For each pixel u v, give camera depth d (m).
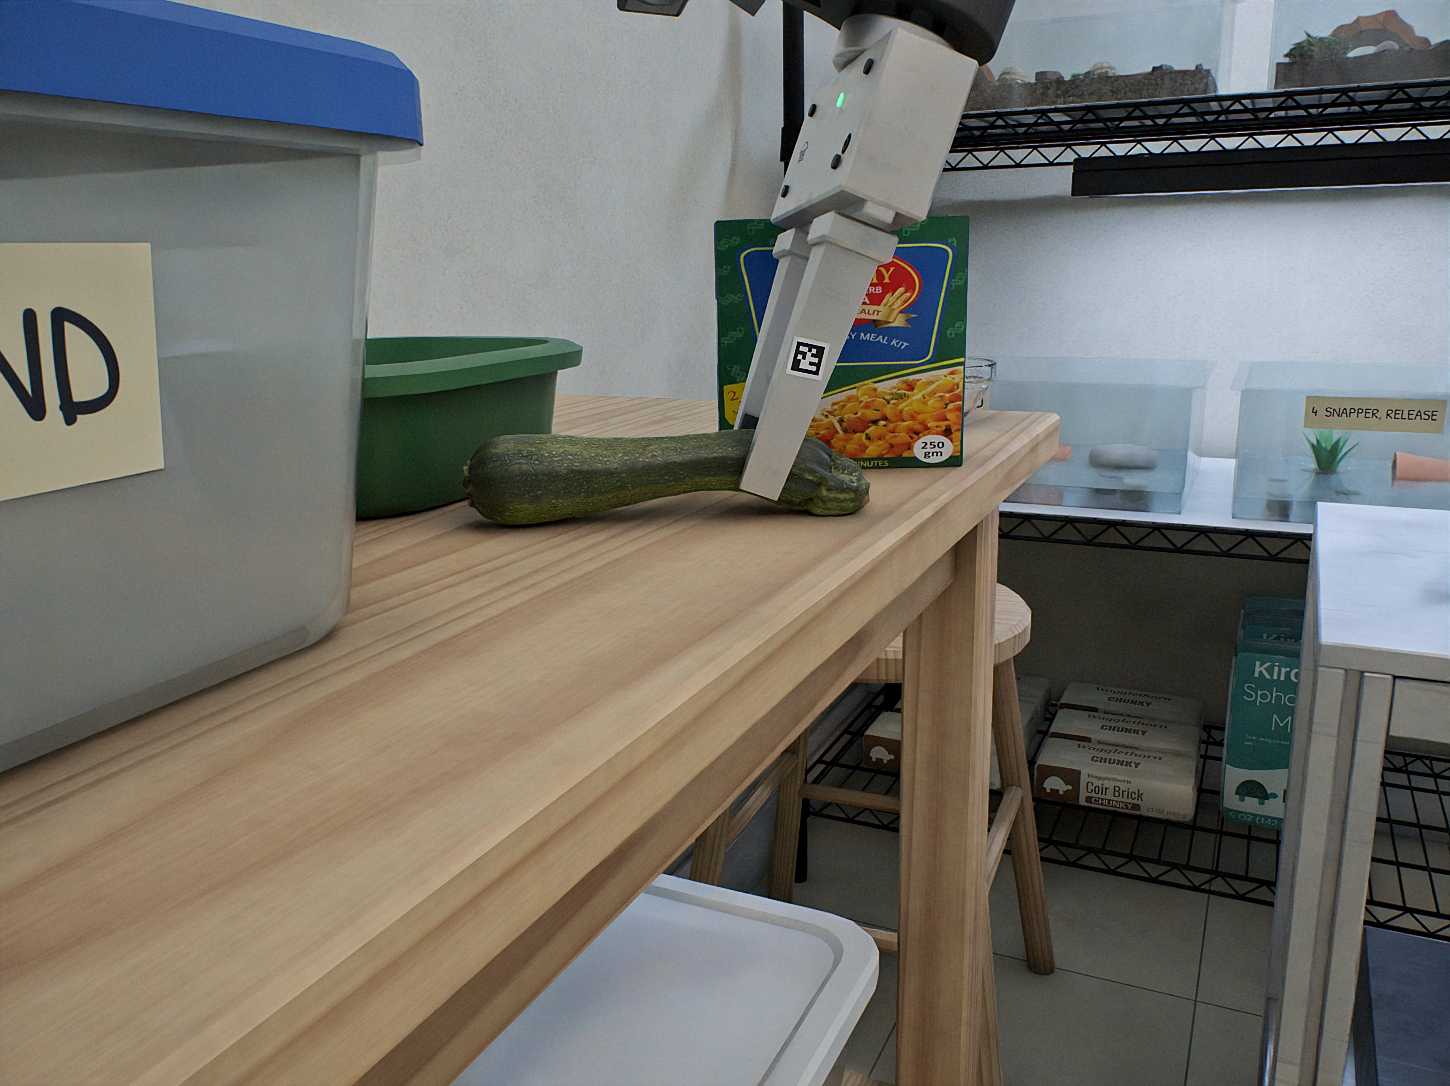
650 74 1.192
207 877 0.219
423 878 0.219
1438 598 0.757
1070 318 1.752
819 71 1.604
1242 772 1.434
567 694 0.307
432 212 0.908
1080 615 1.847
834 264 0.467
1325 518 0.983
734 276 0.590
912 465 0.616
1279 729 1.403
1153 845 1.689
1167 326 1.696
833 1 0.494
